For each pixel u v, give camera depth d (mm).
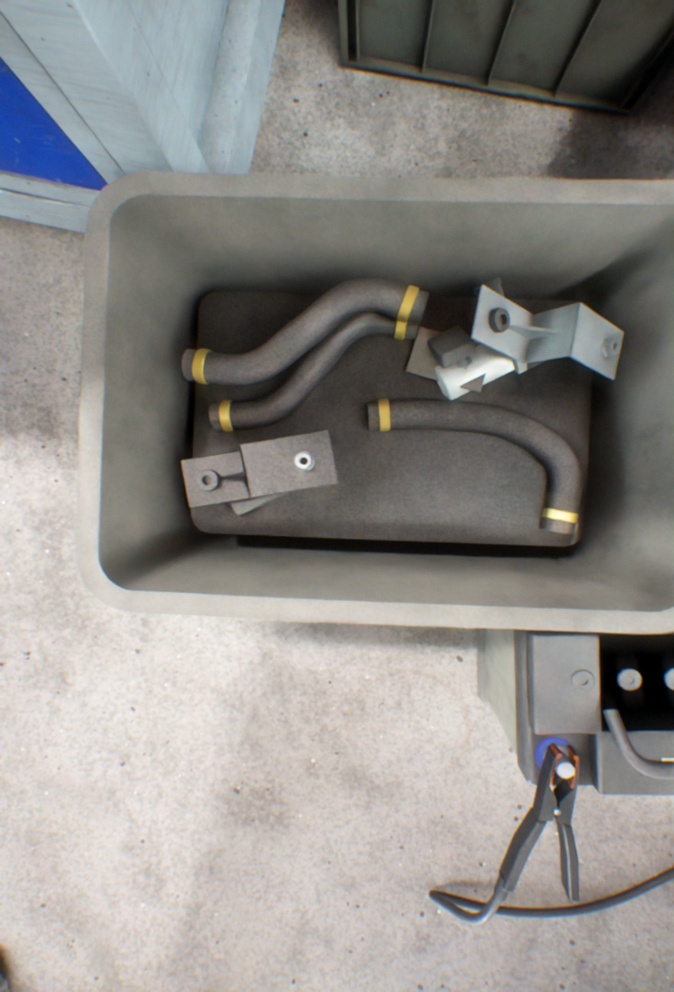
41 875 592
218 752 586
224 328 422
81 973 593
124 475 376
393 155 572
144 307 393
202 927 589
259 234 386
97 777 589
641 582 380
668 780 389
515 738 444
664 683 388
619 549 419
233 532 435
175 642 585
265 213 359
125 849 590
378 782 581
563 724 390
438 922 582
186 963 590
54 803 591
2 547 589
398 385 419
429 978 583
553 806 393
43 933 593
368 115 572
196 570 403
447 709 578
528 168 568
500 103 568
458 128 570
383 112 571
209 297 432
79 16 257
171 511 454
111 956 592
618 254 395
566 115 567
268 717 584
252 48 476
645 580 378
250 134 515
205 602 346
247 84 481
